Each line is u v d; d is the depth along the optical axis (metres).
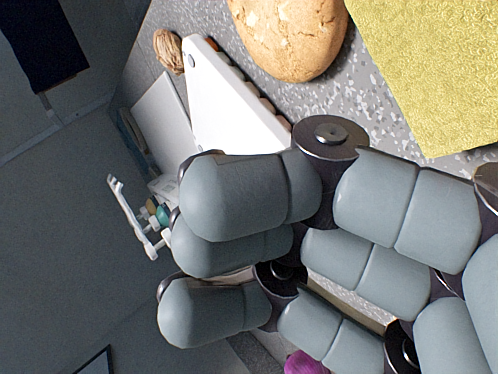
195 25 0.299
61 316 1.266
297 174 0.054
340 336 0.072
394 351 0.070
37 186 1.199
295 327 0.074
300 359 0.434
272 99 0.250
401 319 0.071
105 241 1.325
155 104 0.541
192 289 0.070
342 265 0.068
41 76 0.855
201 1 0.269
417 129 0.126
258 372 0.778
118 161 1.326
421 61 0.110
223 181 0.051
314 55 0.166
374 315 0.279
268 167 0.054
